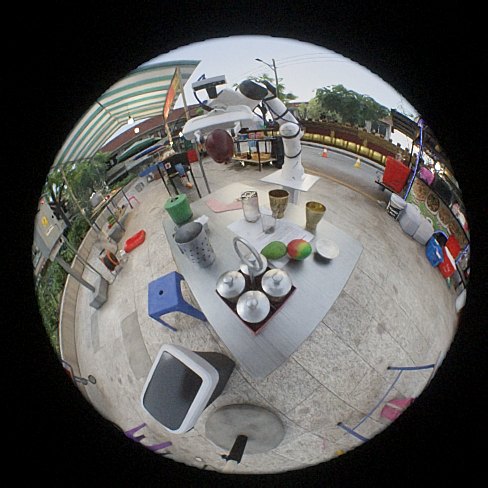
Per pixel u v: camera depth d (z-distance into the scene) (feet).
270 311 1.015
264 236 1.567
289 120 1.590
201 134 0.791
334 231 1.512
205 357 1.348
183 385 0.706
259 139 6.331
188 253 1.163
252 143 6.547
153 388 0.612
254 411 1.137
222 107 0.694
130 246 4.402
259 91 0.595
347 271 1.143
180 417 0.438
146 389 0.585
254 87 0.546
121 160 9.930
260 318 0.755
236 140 7.961
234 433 0.734
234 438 0.632
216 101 0.608
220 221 1.868
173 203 1.720
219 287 0.913
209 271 1.342
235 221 1.817
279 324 0.949
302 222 1.669
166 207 1.704
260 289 1.117
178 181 6.236
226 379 1.579
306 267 1.244
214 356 1.638
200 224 1.210
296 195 2.890
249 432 0.757
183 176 5.831
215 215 1.991
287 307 1.029
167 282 2.149
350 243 1.360
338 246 1.355
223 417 1.012
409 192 2.778
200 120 0.709
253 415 1.054
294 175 2.388
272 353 0.811
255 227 1.688
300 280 1.167
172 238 1.783
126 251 4.388
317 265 1.240
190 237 1.349
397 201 3.306
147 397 0.505
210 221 1.904
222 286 0.908
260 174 7.680
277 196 1.682
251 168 8.876
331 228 1.551
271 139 6.692
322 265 1.232
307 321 0.928
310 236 1.492
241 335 0.925
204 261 1.308
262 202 2.079
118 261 3.953
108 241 4.116
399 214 3.604
